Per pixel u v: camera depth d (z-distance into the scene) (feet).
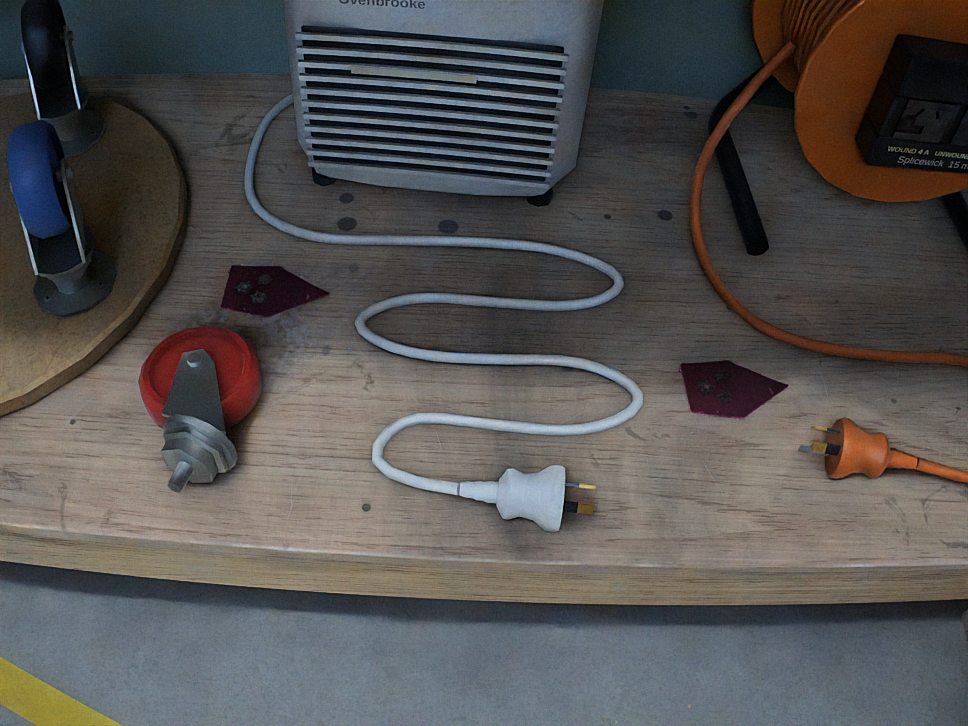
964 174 1.978
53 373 1.747
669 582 1.786
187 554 1.731
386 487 1.711
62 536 1.631
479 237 2.098
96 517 1.628
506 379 1.871
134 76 2.408
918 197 2.043
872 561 1.671
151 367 1.720
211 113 2.318
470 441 1.781
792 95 2.649
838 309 2.045
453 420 1.784
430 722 2.224
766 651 2.379
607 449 1.789
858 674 2.343
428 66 1.812
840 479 1.777
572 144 2.090
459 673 2.306
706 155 2.073
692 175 2.276
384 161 2.042
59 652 2.240
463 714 2.242
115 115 2.215
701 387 1.880
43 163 1.601
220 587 2.397
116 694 2.192
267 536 1.635
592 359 1.914
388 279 2.008
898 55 1.646
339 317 1.939
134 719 2.158
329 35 1.753
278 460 1.729
